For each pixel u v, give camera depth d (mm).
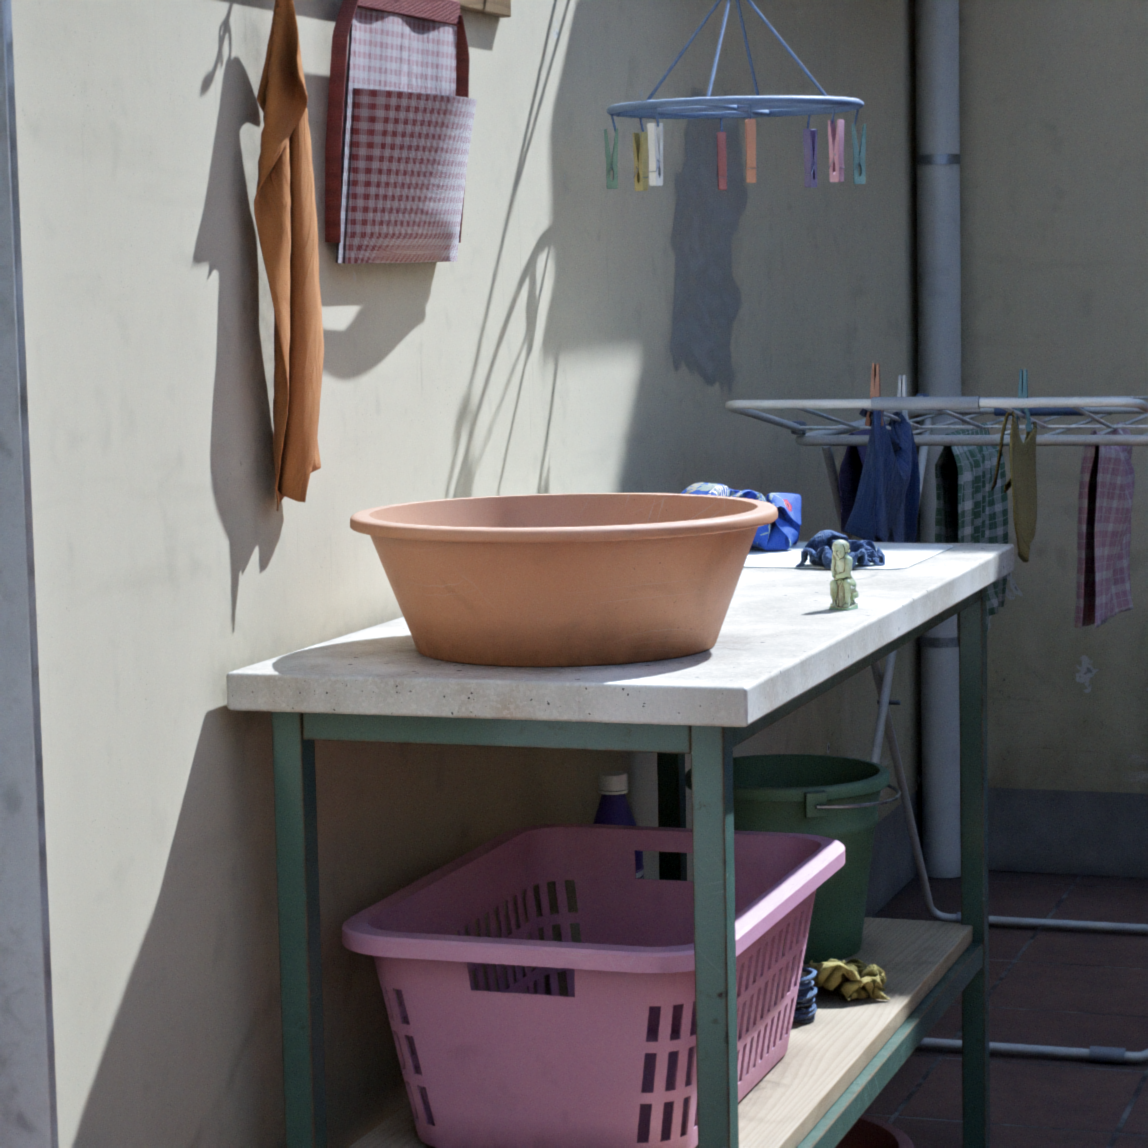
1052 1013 4402
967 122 5305
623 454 3695
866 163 4953
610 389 3641
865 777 3529
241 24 2615
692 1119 2677
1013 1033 4293
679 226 3910
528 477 3357
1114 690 5328
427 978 2673
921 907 5144
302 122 2646
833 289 4742
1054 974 4641
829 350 4722
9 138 2086
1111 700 5332
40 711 2139
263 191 2613
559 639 2551
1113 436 4002
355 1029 2895
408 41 2910
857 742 4949
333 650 2712
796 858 3072
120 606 2411
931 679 5344
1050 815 5392
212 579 2574
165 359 2482
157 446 2470
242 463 2630
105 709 2388
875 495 3764
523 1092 2672
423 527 2537
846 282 4827
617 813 3305
